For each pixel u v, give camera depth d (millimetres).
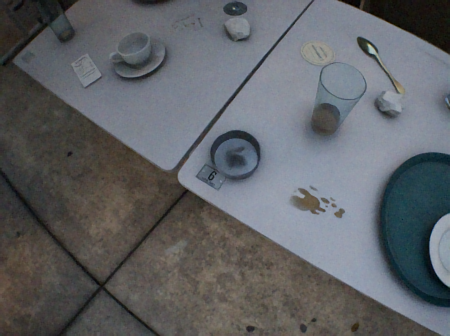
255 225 514
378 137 576
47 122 1540
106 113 633
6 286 1145
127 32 750
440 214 493
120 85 666
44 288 1146
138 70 669
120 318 1094
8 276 1167
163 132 603
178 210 1289
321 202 525
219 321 1083
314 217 514
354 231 498
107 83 672
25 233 1261
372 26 724
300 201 527
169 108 628
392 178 516
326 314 1070
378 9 1396
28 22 2025
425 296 425
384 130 582
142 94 649
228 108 620
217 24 739
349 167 551
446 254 455
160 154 582
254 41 704
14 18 1682
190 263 1189
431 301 415
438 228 464
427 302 431
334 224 506
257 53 686
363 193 527
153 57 687
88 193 1340
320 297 1102
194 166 567
